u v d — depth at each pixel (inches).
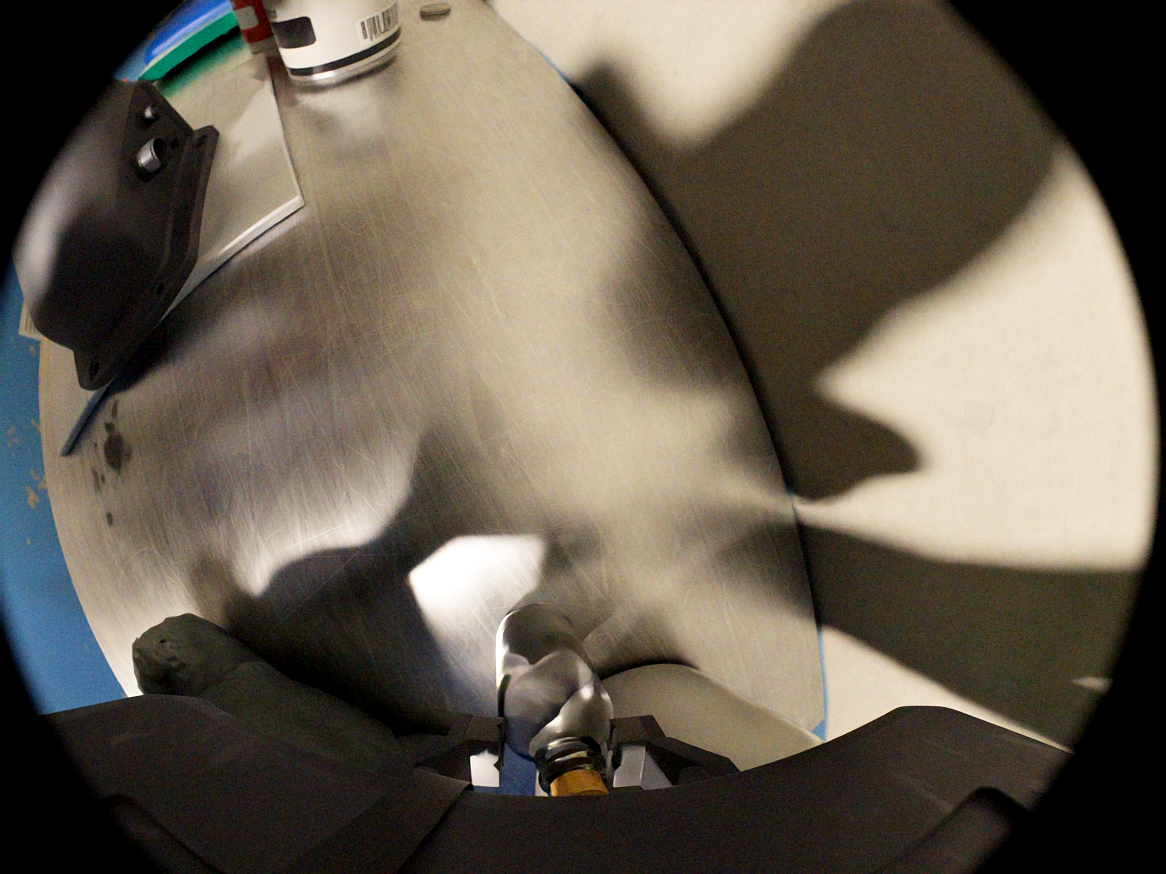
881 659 5.99
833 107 2.58
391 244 5.69
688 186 6.33
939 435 3.70
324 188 5.29
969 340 2.68
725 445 7.11
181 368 4.59
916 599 4.77
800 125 3.27
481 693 5.97
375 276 5.64
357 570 5.54
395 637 5.65
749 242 5.83
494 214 6.12
